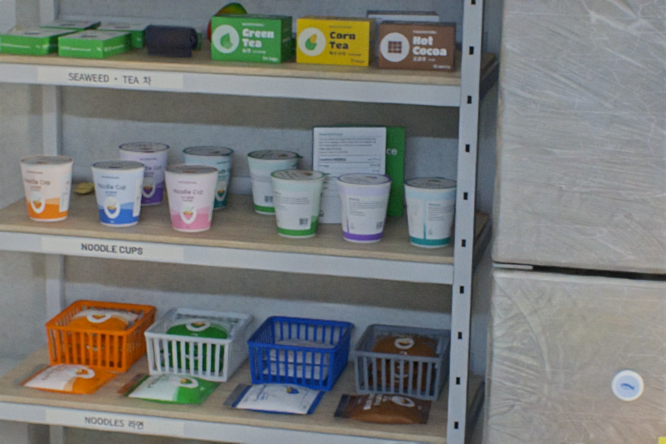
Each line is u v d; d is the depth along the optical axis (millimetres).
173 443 3231
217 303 3141
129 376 2974
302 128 3023
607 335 2246
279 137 3037
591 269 2269
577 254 2229
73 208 2915
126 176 2755
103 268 3177
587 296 2239
